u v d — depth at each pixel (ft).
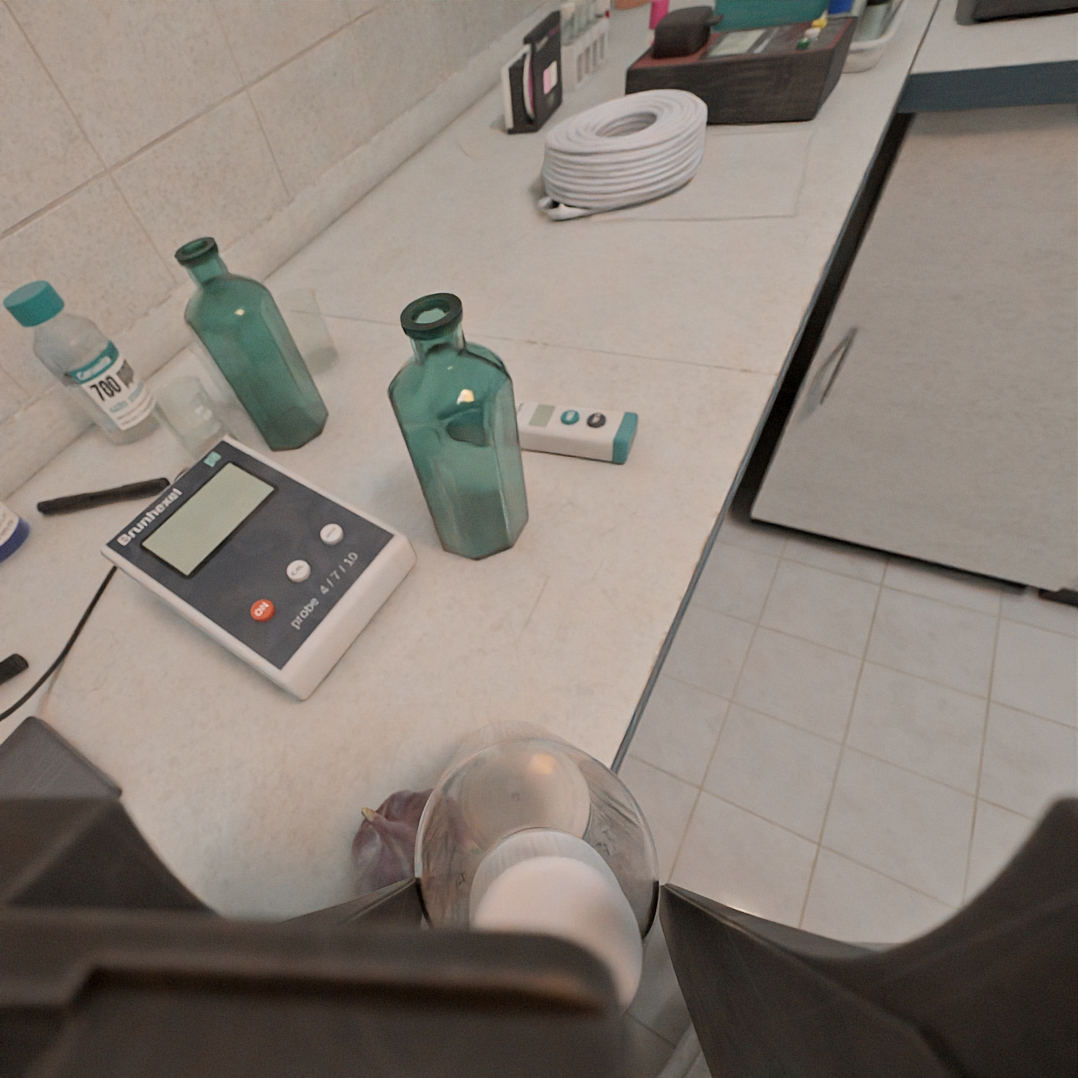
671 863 3.185
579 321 1.536
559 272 1.710
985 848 2.909
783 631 3.817
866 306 2.648
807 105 1.872
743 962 0.270
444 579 1.123
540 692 0.939
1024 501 2.988
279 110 2.029
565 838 0.332
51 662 1.237
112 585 1.340
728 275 1.503
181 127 1.774
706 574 4.202
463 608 1.072
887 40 1.947
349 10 2.133
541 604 1.038
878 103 1.876
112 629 1.254
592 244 1.763
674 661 3.868
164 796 0.985
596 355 1.432
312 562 1.048
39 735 1.069
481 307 1.694
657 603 0.985
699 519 1.068
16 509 1.628
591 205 1.826
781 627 3.836
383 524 1.084
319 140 2.213
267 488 1.144
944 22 2.133
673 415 1.245
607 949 0.280
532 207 2.012
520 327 1.584
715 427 1.196
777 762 3.361
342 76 2.203
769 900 2.987
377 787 0.908
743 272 1.496
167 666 1.155
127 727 1.089
